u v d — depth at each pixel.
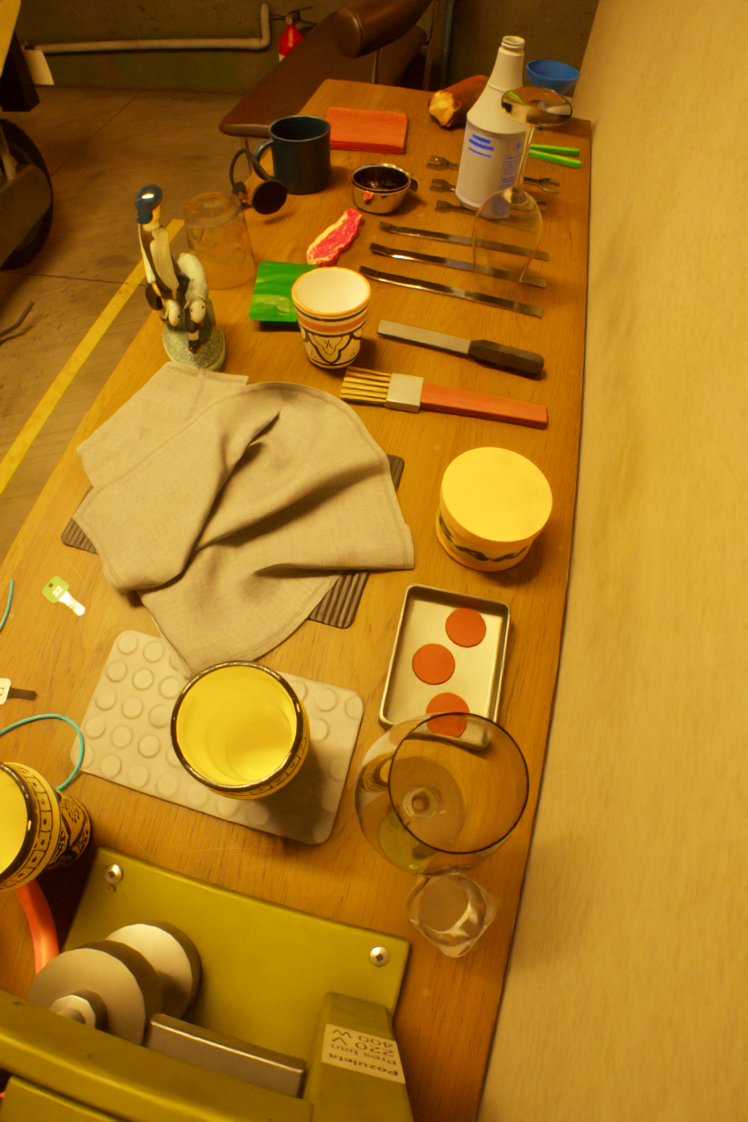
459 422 0.587
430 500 0.546
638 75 0.610
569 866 0.340
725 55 0.337
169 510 0.505
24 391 1.653
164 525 0.494
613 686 0.354
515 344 0.641
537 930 0.359
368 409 0.592
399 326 0.627
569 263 0.716
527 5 1.957
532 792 0.435
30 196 1.656
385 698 0.444
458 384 0.610
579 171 0.832
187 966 0.340
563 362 0.631
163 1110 0.165
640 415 0.413
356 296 0.577
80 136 2.384
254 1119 0.168
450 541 0.503
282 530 0.524
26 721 0.447
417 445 0.573
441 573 0.514
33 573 0.508
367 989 0.359
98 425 0.582
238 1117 0.167
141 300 1.829
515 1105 0.297
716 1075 0.157
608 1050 0.224
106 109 2.510
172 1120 0.163
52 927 0.364
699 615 0.262
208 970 0.361
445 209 0.755
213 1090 0.180
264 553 0.509
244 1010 0.351
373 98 0.930
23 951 0.375
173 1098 0.168
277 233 0.730
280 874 0.407
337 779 0.434
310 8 2.031
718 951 0.177
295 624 0.488
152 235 0.477
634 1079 0.198
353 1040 0.268
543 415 0.579
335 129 0.845
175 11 2.241
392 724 0.436
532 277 0.692
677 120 0.428
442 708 0.457
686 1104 0.165
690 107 0.398
